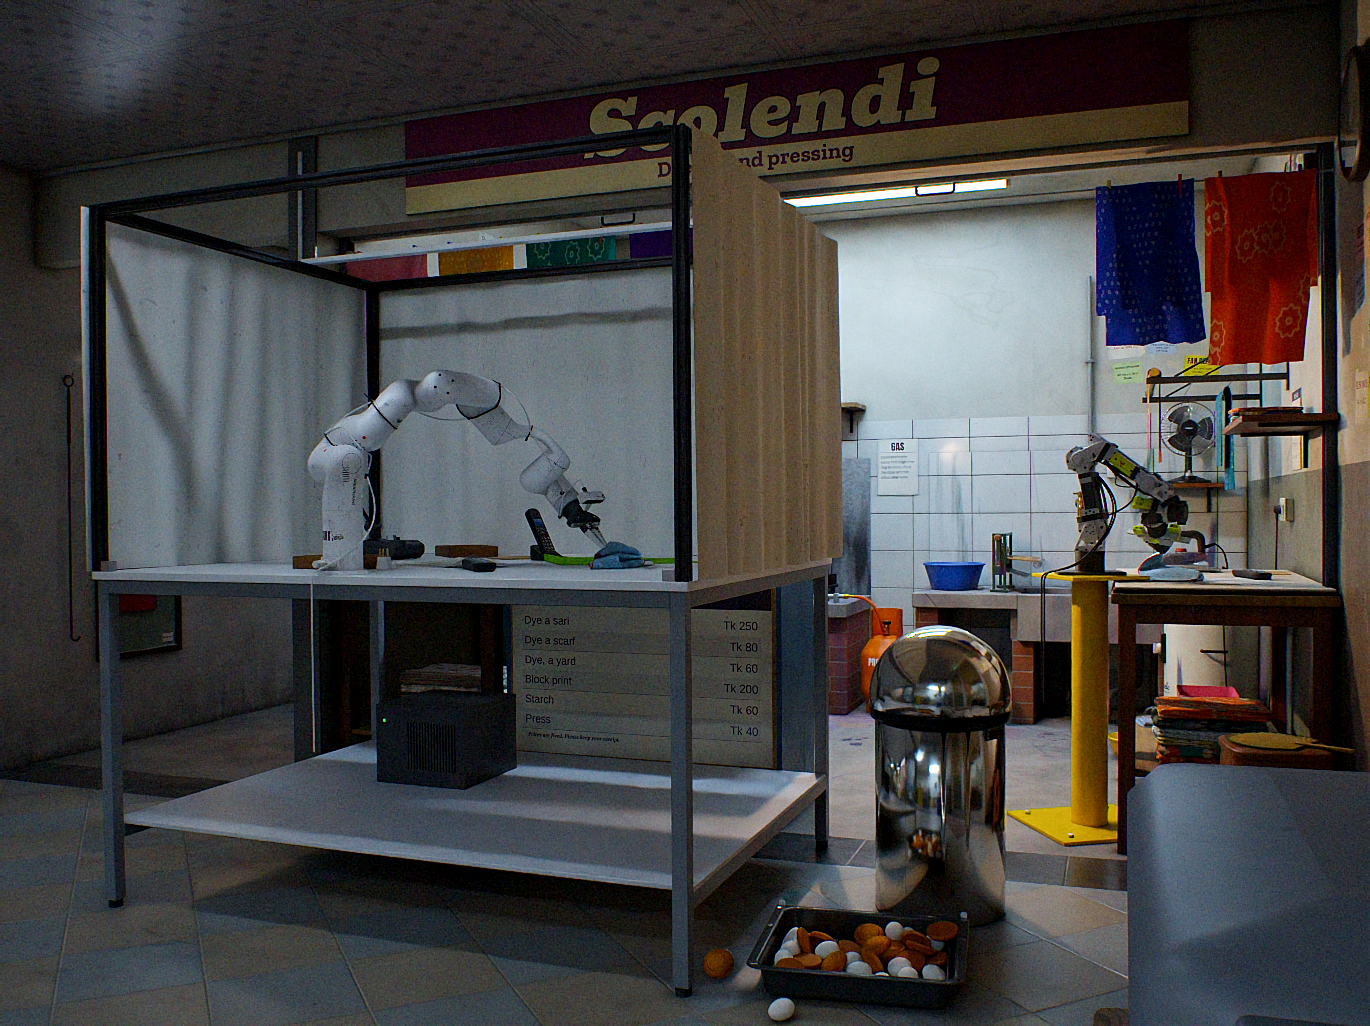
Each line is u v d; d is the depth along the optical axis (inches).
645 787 135.88
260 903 123.03
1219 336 134.24
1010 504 242.33
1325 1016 18.22
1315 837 24.71
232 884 129.29
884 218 250.64
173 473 131.72
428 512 164.63
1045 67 136.71
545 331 157.35
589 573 111.36
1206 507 229.63
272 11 130.44
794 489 124.56
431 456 164.33
